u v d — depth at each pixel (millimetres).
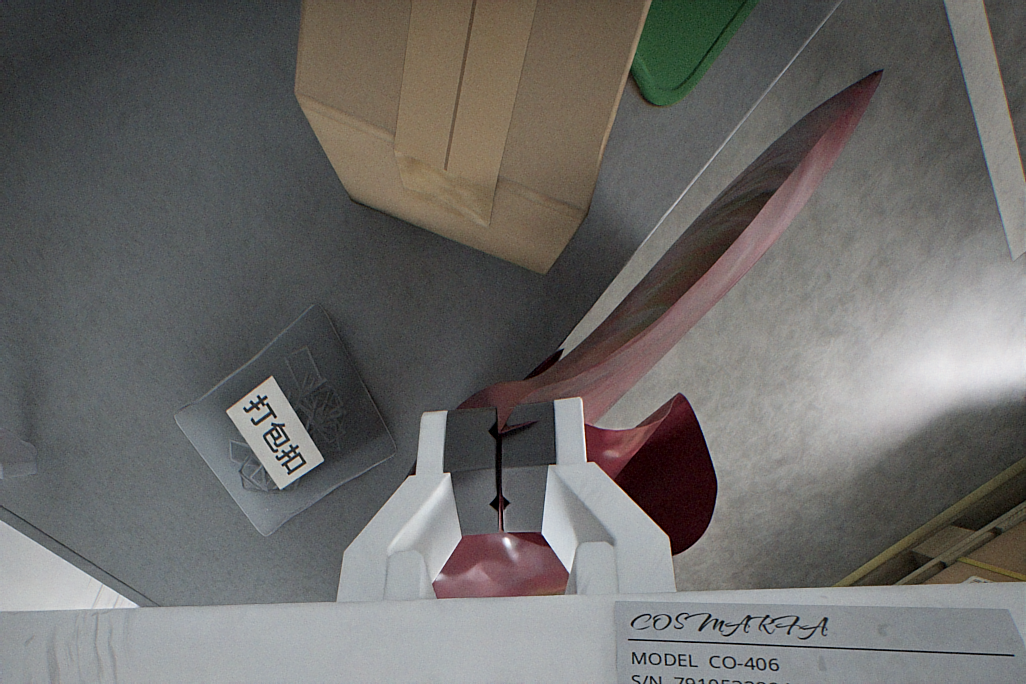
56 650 62
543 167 189
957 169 831
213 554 402
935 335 973
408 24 169
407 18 168
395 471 359
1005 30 741
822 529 1217
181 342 313
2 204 274
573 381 135
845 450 1105
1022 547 1038
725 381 1027
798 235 885
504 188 195
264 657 57
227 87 246
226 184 268
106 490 371
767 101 788
